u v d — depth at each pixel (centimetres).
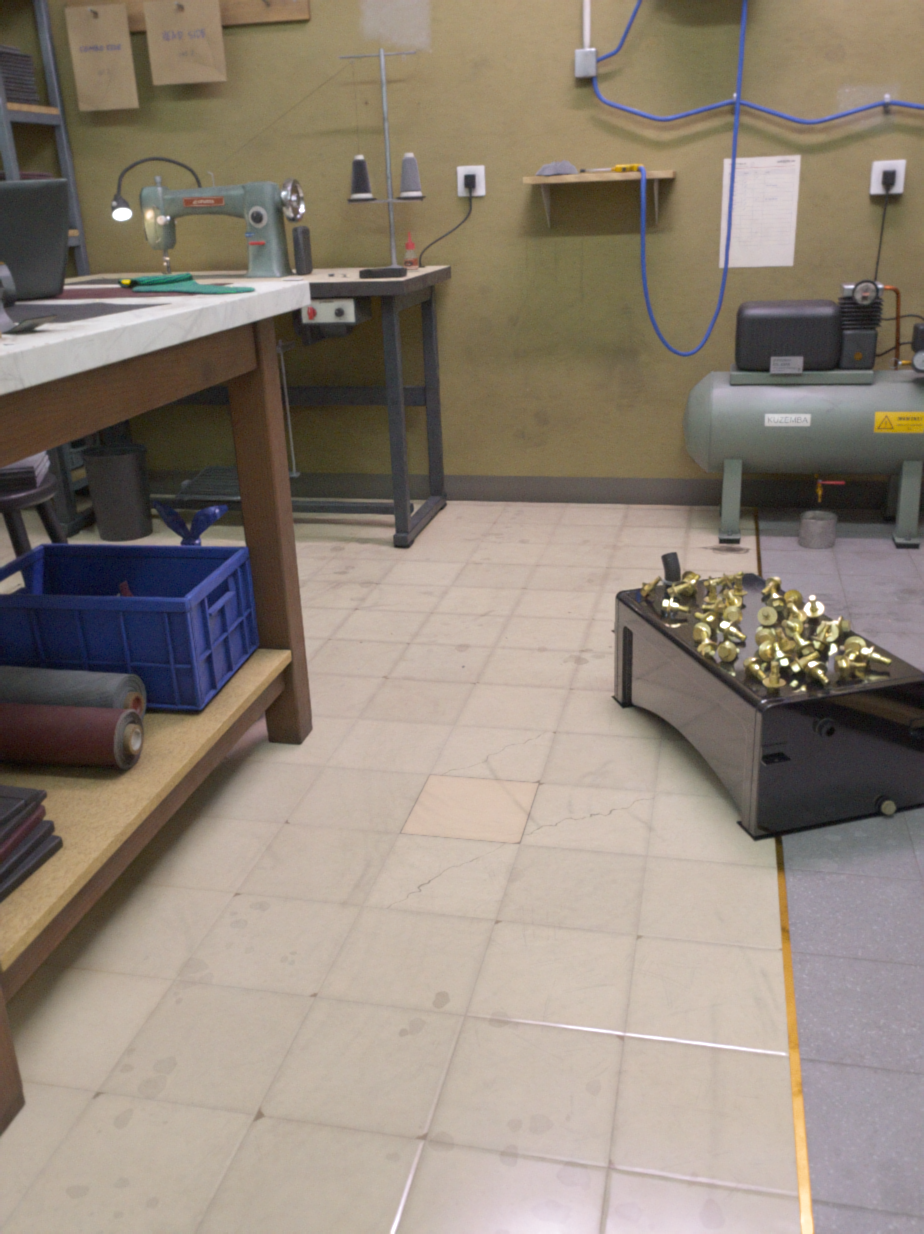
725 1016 139.3
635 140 324.5
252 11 333.1
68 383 133.4
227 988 147.8
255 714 194.9
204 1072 133.8
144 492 345.4
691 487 357.1
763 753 170.6
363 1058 134.9
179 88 347.6
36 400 127.3
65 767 165.2
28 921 129.9
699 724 192.3
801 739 172.1
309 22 332.4
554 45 320.3
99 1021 142.9
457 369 360.0
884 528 328.2
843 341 305.2
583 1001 142.8
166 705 180.3
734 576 216.1
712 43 311.5
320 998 145.2
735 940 153.1
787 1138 121.5
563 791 192.5
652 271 336.3
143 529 347.8
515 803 189.3
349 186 346.8
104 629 177.9
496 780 196.9
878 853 171.5
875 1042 134.3
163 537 348.3
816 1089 127.8
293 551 203.7
